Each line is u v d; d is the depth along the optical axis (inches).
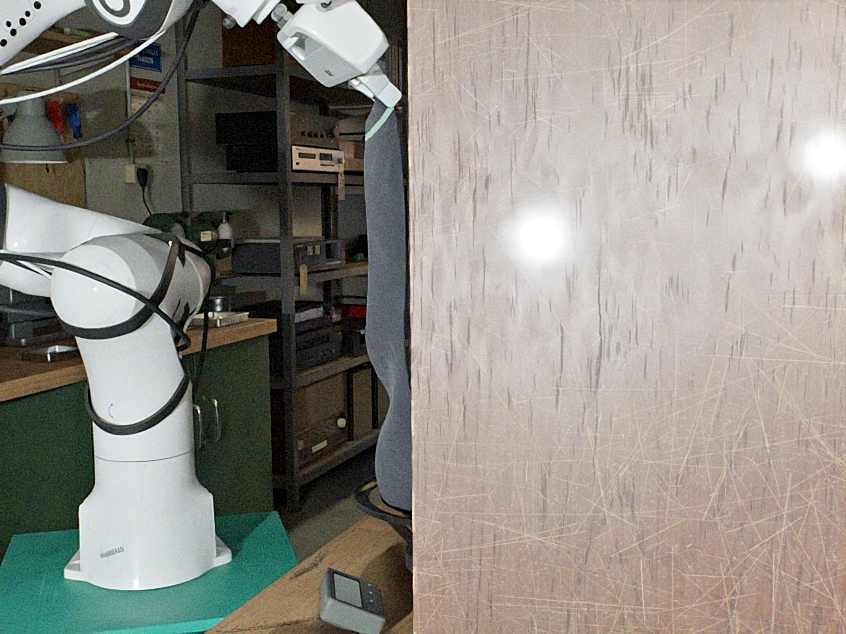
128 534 42.77
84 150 126.12
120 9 34.80
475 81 16.07
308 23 32.21
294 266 142.99
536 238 16.02
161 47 140.38
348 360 161.28
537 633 16.82
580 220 15.73
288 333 142.40
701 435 15.45
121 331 39.70
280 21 38.18
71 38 109.02
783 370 14.90
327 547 42.37
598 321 15.82
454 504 17.09
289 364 142.94
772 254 14.76
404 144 182.72
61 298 39.17
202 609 40.59
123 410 42.18
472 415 16.77
